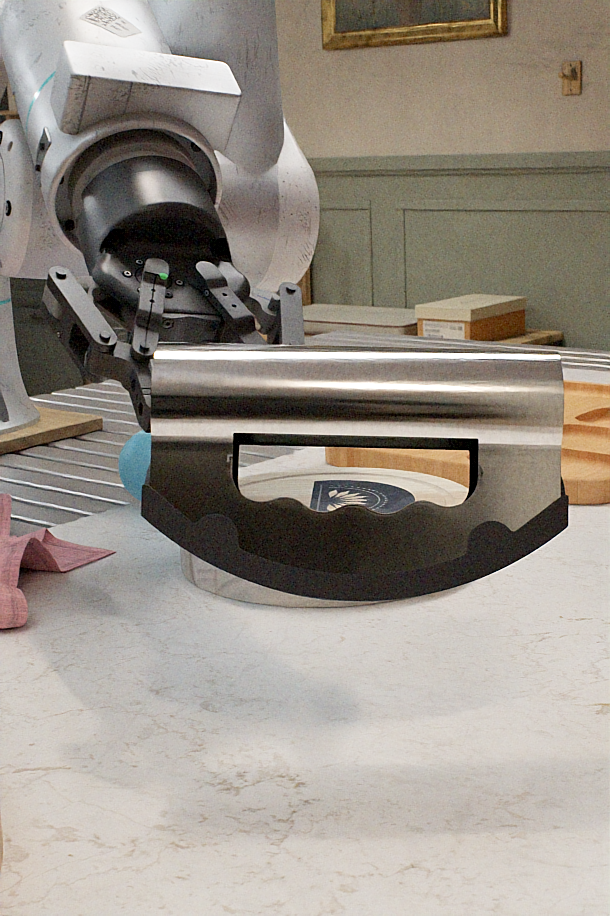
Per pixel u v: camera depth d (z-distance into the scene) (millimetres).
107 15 792
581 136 3842
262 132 910
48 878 538
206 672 738
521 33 3893
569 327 3989
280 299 709
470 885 521
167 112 733
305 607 832
